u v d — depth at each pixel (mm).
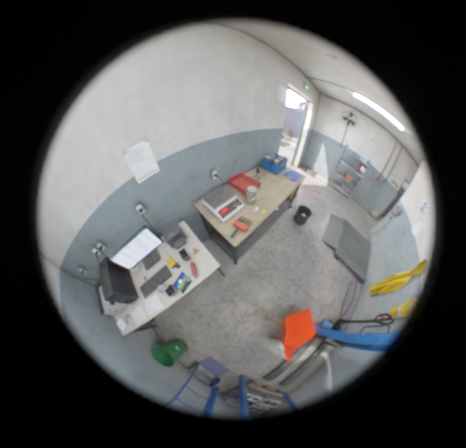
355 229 1859
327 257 1653
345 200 2596
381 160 1104
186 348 825
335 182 2910
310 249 1783
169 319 1108
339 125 1695
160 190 880
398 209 674
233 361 750
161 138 607
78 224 297
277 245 1868
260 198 1292
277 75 633
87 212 365
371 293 743
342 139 1921
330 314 1020
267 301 1342
